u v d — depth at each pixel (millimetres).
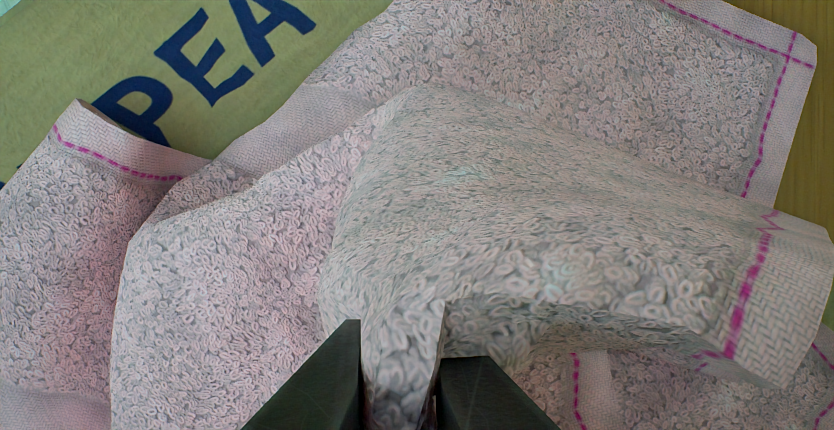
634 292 110
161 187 248
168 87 252
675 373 247
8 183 240
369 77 252
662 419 243
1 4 237
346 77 253
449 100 189
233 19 252
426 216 131
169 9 245
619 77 271
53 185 232
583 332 120
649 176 163
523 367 127
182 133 257
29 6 234
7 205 235
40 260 232
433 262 114
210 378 228
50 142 234
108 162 232
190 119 256
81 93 247
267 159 249
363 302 122
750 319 110
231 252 221
